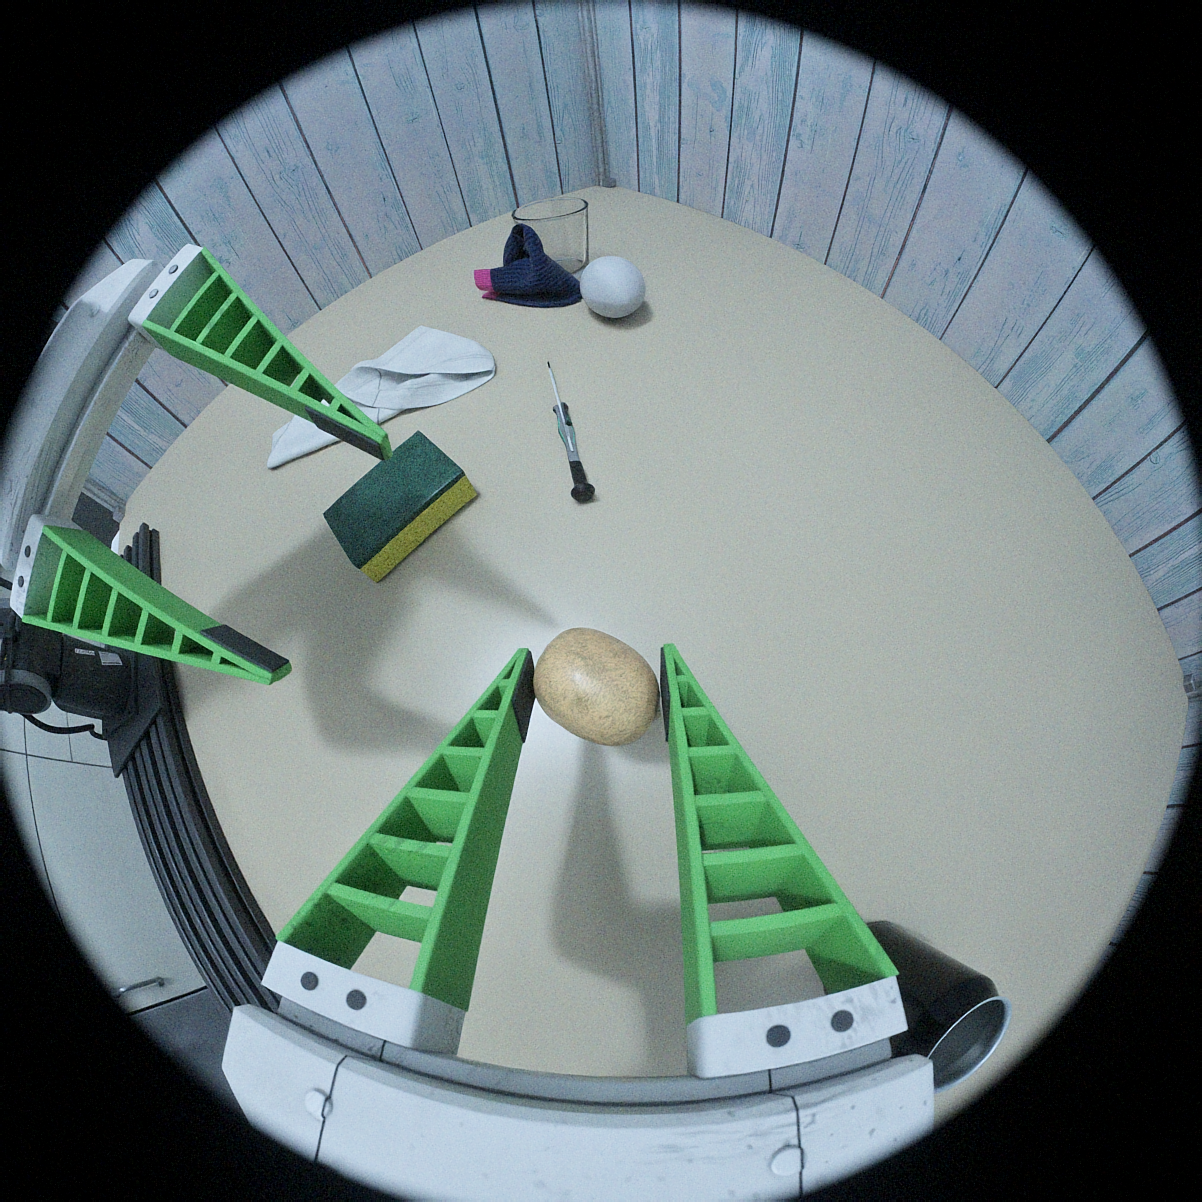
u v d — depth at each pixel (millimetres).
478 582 277
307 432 341
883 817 207
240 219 246
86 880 294
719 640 252
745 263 392
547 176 469
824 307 357
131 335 69
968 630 237
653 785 229
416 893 214
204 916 177
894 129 162
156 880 184
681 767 102
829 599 254
